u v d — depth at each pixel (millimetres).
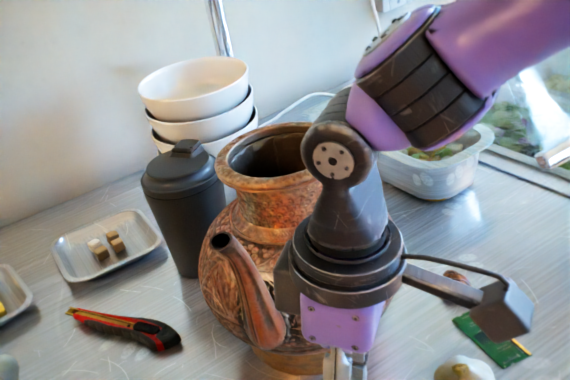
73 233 829
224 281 529
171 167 674
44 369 647
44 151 899
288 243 401
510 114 946
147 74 942
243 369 600
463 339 589
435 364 569
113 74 914
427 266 683
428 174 752
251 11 1001
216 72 855
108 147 948
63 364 648
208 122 754
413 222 754
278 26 1038
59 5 844
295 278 367
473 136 792
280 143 577
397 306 638
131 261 768
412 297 646
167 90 846
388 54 274
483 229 722
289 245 400
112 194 933
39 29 841
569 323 588
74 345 669
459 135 284
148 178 676
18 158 883
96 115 921
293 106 1061
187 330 658
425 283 360
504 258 675
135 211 849
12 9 817
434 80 274
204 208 676
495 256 680
